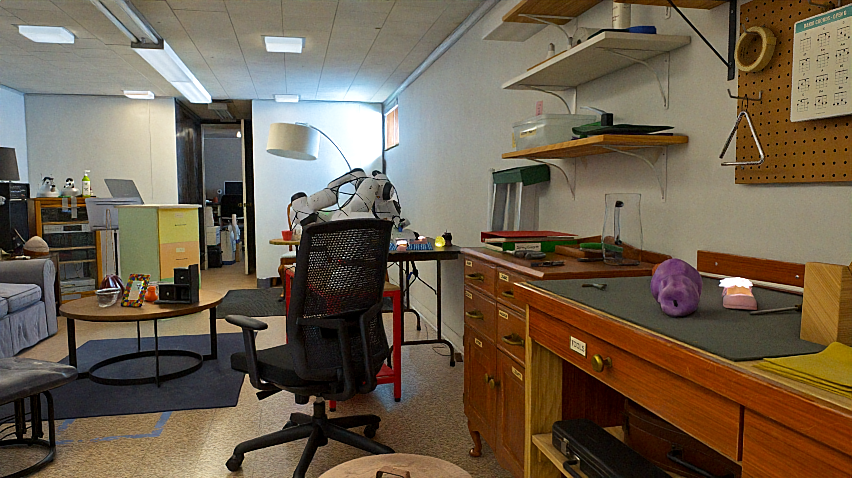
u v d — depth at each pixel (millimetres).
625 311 1120
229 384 3384
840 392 664
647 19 1875
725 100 1546
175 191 6609
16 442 2565
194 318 5225
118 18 3504
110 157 6439
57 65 4893
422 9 3481
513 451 1933
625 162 2020
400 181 6225
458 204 4069
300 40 4110
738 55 1419
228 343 4318
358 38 4125
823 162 1236
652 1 1523
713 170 1597
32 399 2461
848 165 1180
